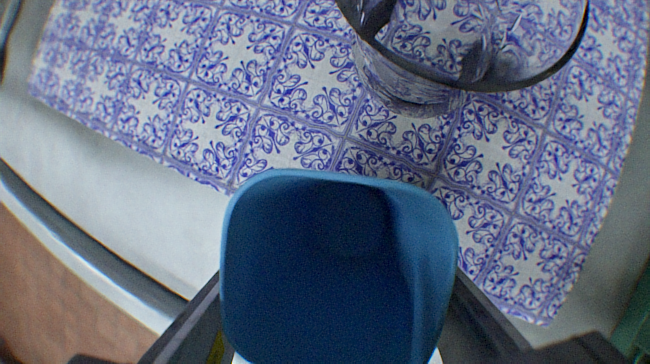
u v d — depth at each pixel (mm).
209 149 182
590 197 150
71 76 197
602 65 141
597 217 150
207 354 68
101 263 187
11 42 341
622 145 143
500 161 158
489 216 161
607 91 142
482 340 52
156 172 191
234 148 179
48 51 201
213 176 183
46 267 1351
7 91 218
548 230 156
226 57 176
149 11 182
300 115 172
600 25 138
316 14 166
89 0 191
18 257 1408
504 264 162
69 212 209
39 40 205
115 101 191
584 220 151
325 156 172
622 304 150
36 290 1398
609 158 146
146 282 194
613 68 139
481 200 161
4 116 221
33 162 214
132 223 198
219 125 180
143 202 195
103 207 201
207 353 68
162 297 188
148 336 1252
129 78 188
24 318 1471
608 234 150
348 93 167
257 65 174
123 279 185
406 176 166
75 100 198
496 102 155
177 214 191
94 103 194
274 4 169
